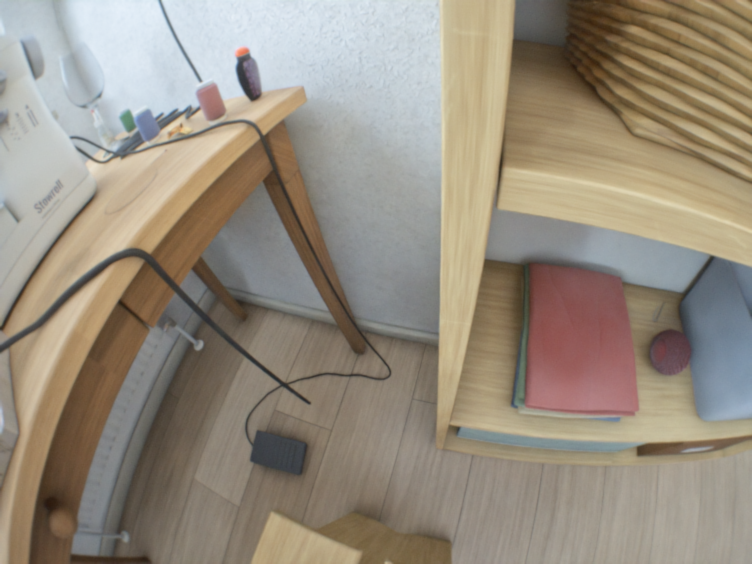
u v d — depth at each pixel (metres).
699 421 0.309
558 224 0.432
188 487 0.604
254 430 0.740
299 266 0.757
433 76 0.329
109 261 0.147
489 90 0.061
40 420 0.078
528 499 0.608
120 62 0.317
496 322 0.452
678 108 0.079
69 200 0.190
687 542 0.414
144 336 0.211
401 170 0.459
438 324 0.823
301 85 0.366
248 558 0.498
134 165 0.262
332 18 0.281
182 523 0.526
